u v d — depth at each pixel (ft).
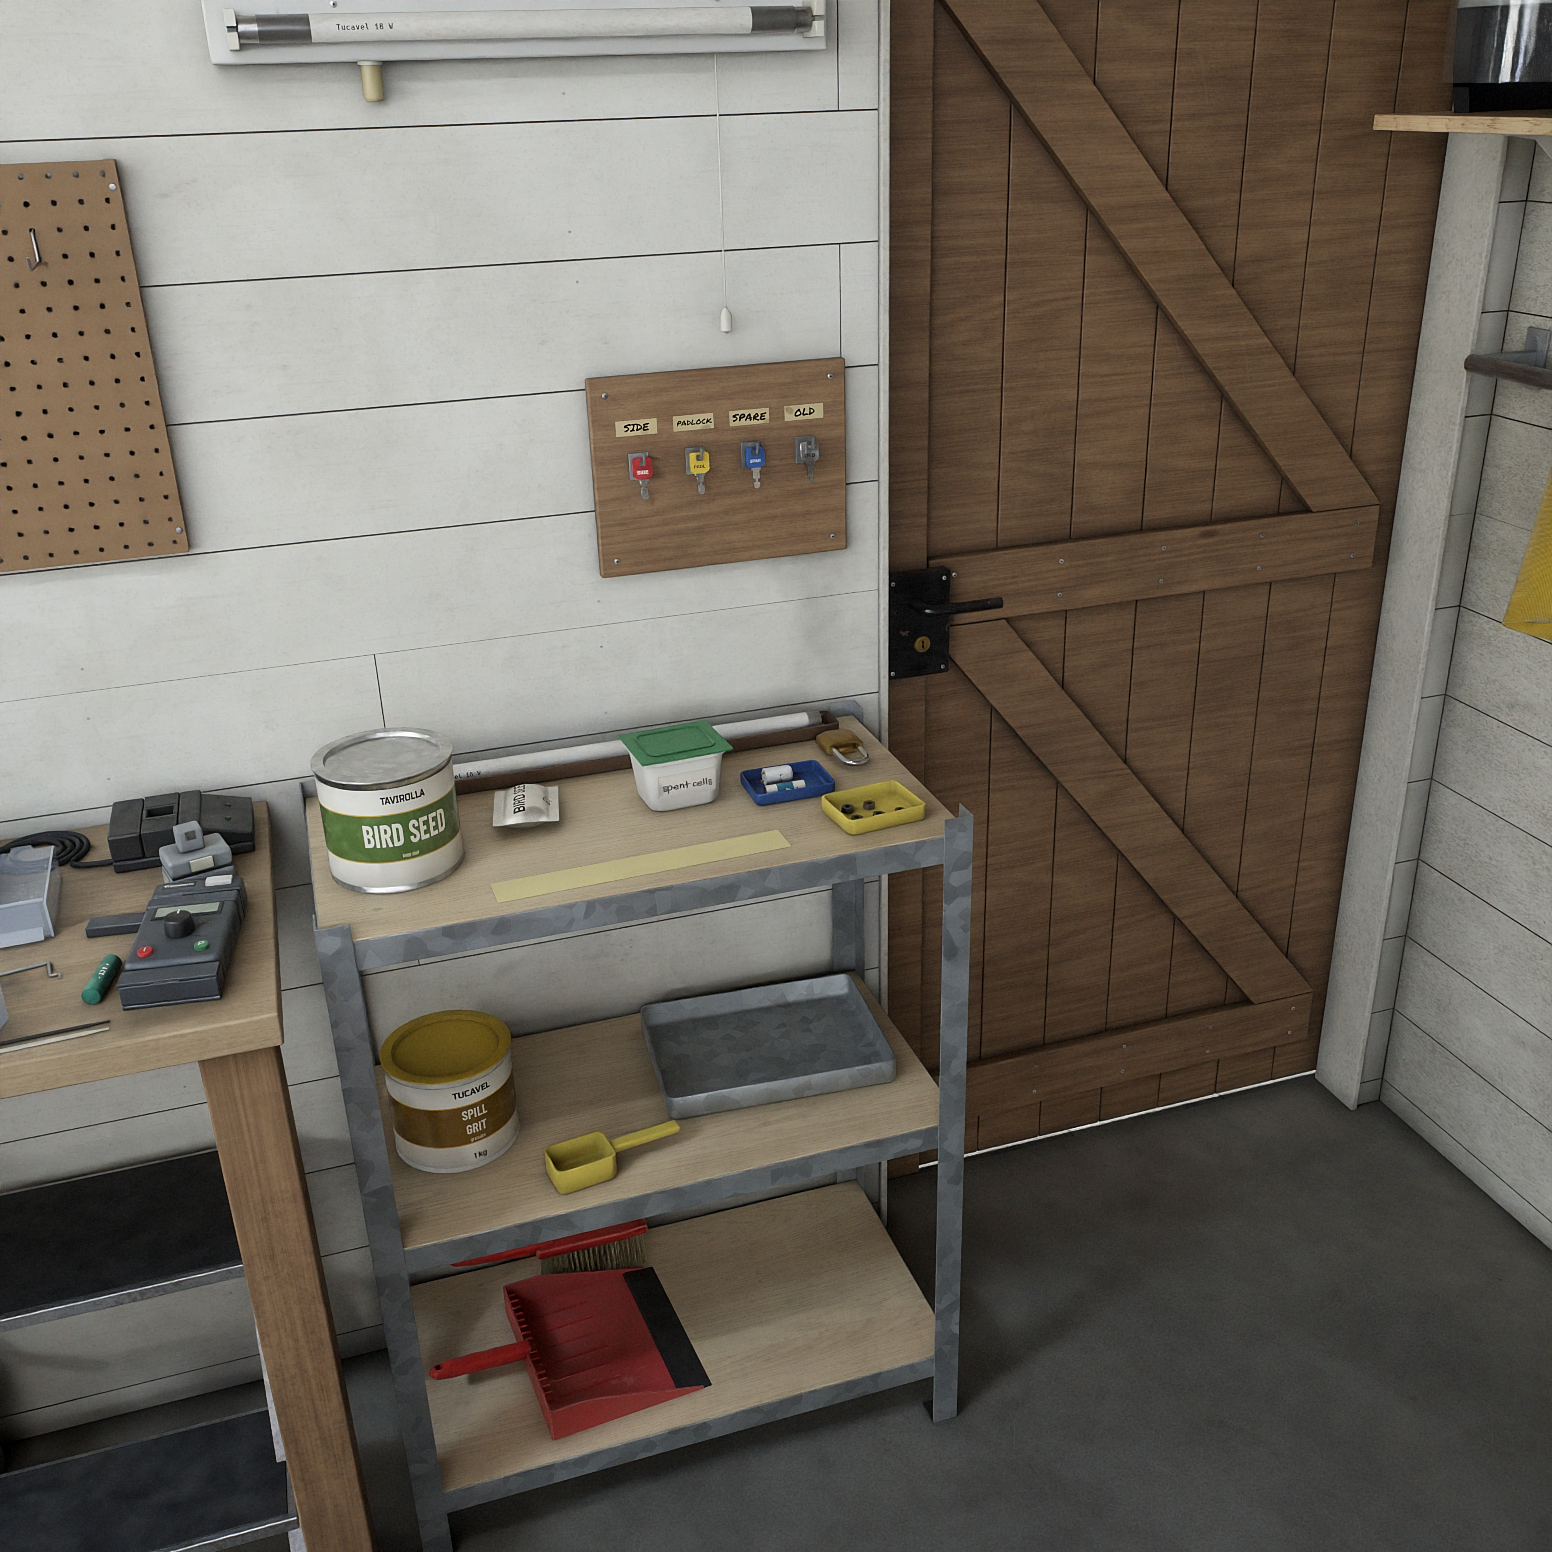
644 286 5.810
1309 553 7.580
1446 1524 6.335
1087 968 8.261
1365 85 6.777
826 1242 7.398
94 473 5.394
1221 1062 8.857
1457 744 7.831
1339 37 6.652
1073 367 6.863
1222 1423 6.837
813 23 5.409
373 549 5.873
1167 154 6.613
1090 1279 7.671
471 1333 6.922
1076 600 7.263
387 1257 5.610
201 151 5.178
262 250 5.353
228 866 5.441
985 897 7.868
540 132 5.486
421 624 6.045
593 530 6.116
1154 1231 7.974
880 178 5.917
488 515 5.960
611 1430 6.403
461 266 5.593
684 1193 5.936
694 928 6.988
